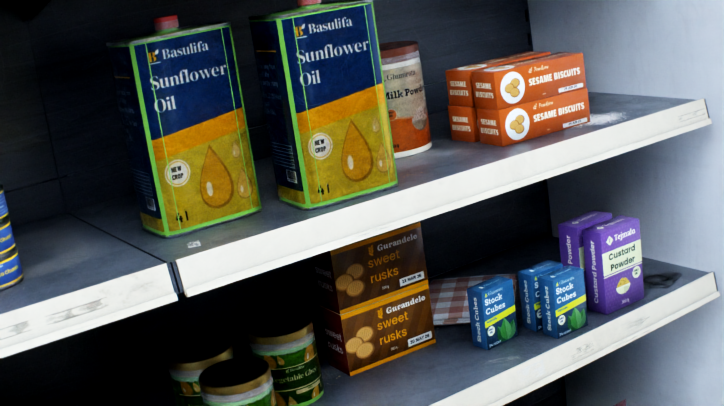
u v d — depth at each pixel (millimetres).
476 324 1584
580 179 2043
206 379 1325
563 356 1542
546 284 1566
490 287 1567
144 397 1588
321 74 1279
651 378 2012
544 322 1595
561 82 1563
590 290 1660
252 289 1738
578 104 1588
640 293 1678
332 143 1304
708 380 1874
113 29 1529
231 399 1293
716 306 1812
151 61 1222
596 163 1990
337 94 1296
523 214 2069
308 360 1469
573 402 2252
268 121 1344
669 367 1959
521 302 1634
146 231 1332
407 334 1606
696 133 1748
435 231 1945
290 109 1279
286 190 1349
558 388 2208
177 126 1254
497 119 1513
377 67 1322
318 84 1279
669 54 1751
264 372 1319
